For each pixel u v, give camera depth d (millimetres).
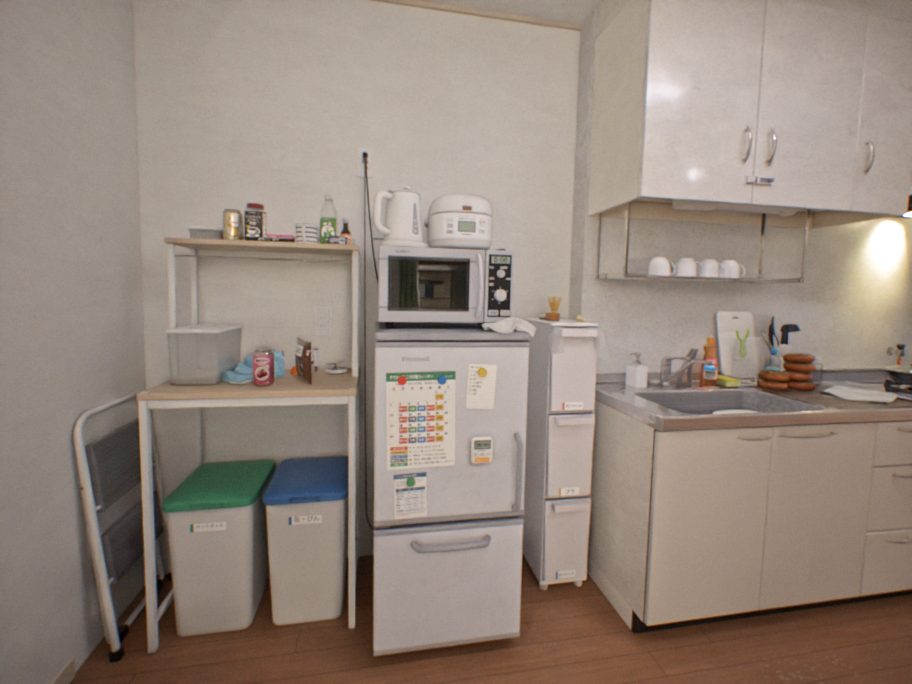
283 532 1432
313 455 1796
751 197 1531
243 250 1641
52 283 1173
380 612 1283
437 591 1312
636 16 1476
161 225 1621
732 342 1948
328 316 1755
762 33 1483
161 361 1659
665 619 1406
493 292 1380
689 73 1444
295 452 1781
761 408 1763
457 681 1268
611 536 1603
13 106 1043
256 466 1632
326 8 1667
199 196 1637
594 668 1322
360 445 1829
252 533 1437
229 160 1647
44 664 1152
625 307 1877
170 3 1568
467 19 1770
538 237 1902
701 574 1418
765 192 1536
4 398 1023
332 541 1467
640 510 1429
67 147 1226
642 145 1441
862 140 1596
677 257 1904
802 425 1449
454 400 1272
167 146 1604
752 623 1521
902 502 1557
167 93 1590
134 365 1574
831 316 2086
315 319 1746
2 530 1020
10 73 1034
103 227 1390
